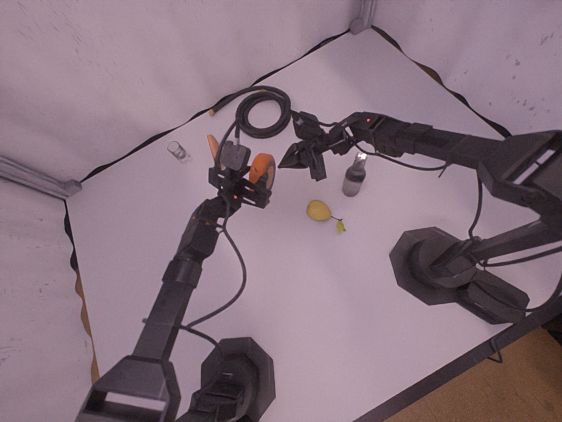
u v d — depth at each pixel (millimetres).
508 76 628
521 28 560
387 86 837
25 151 746
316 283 662
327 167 773
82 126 770
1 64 566
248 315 664
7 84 602
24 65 589
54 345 622
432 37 762
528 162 273
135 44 659
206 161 862
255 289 684
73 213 885
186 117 927
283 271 687
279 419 574
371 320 610
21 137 716
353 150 777
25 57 579
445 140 341
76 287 1702
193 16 682
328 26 920
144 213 833
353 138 510
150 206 838
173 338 301
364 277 646
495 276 550
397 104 806
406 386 554
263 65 914
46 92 653
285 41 864
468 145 318
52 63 614
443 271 498
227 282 704
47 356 592
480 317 567
